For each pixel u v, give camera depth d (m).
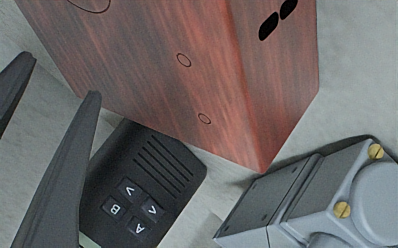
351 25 0.171
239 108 0.160
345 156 0.218
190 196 0.318
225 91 0.156
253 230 0.248
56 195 0.101
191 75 0.159
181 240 0.424
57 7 0.165
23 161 0.360
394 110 0.194
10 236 0.356
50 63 0.316
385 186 0.204
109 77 0.188
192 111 0.177
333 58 0.188
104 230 0.283
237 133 0.174
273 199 0.252
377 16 0.162
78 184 0.104
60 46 0.187
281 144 0.193
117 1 0.146
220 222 0.443
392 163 0.207
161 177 0.302
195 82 0.161
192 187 0.316
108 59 0.177
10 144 0.356
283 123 0.186
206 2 0.127
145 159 0.295
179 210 0.313
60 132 0.374
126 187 0.287
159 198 0.302
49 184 0.101
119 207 0.285
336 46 0.182
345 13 0.168
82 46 0.179
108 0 0.148
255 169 0.190
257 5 0.138
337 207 0.197
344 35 0.176
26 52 0.105
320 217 0.203
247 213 0.272
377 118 0.203
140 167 0.293
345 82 0.195
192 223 0.429
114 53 0.171
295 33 0.164
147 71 0.170
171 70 0.162
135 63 0.170
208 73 0.153
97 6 0.153
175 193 0.309
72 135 0.106
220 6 0.126
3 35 0.354
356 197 0.199
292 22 0.159
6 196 0.354
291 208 0.230
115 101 0.202
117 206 0.285
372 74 0.185
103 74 0.188
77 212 0.103
